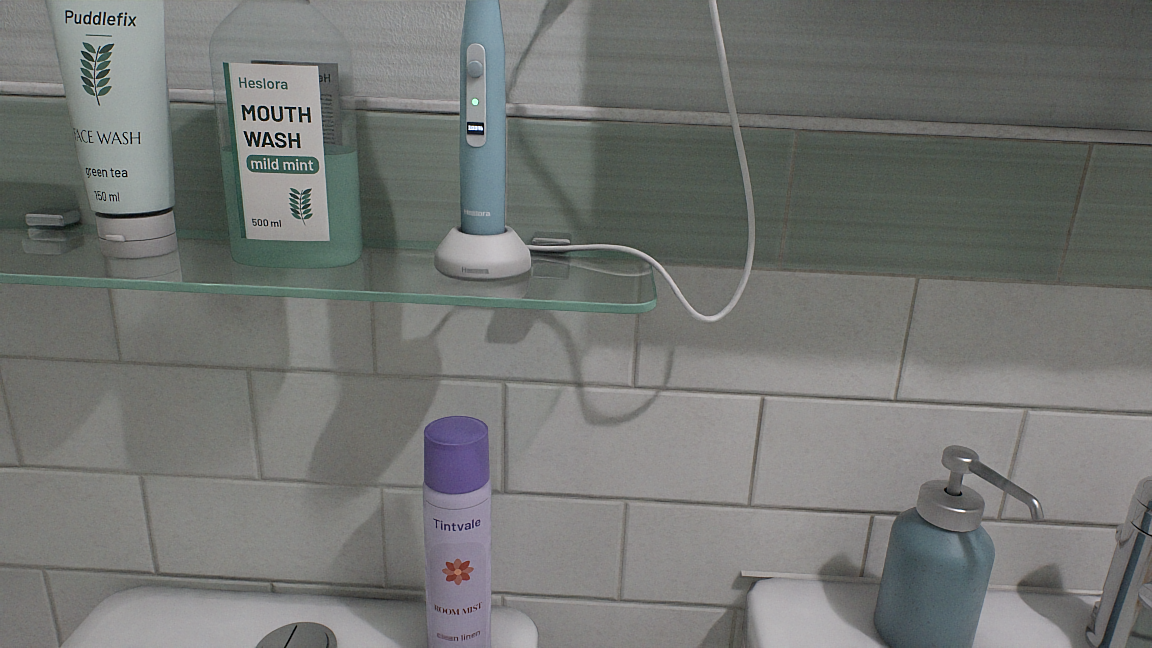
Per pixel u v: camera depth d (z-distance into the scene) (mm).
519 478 646
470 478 551
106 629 632
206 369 624
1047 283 576
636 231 575
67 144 569
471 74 457
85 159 482
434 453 546
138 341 618
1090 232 563
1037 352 594
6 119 565
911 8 527
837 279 581
